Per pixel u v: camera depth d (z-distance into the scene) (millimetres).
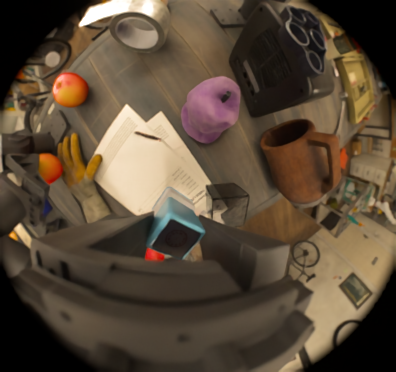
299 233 1843
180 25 115
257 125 216
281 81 95
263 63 97
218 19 104
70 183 194
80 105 156
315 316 742
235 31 126
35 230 277
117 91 163
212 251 64
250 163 248
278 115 208
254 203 294
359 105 172
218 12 94
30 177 69
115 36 80
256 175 261
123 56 132
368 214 1123
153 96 178
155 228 69
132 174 232
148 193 252
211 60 157
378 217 802
